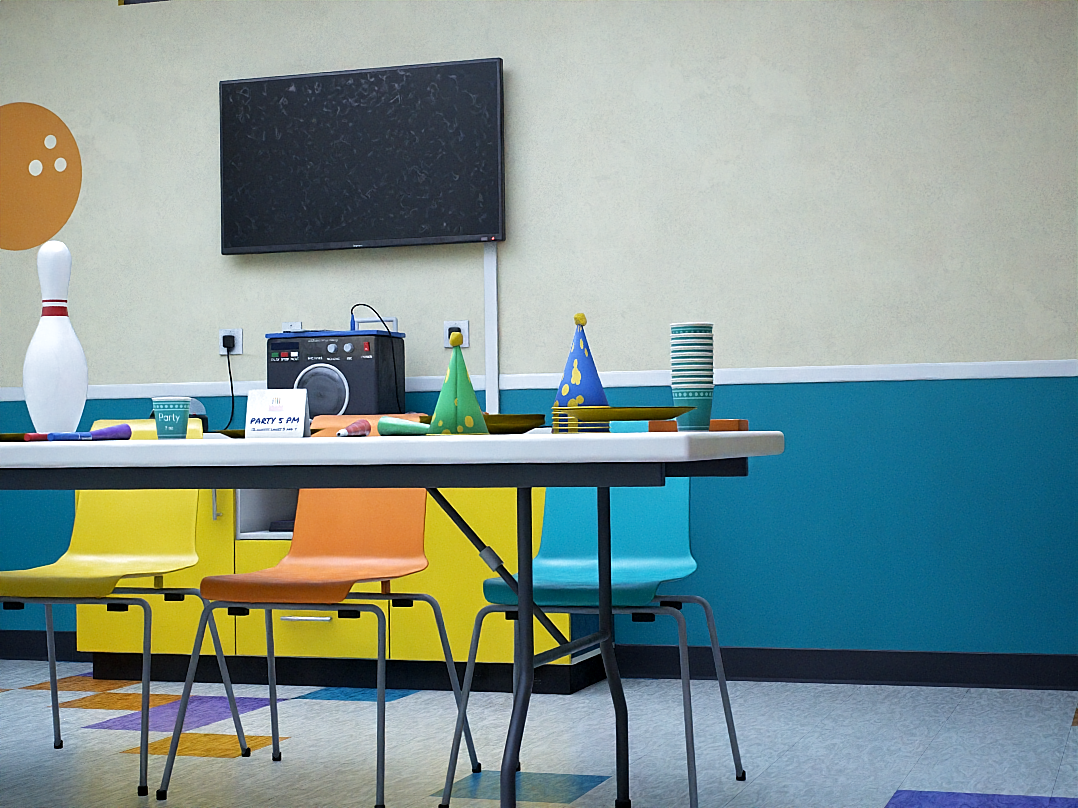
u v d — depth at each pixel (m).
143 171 6.118
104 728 4.729
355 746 4.396
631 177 5.580
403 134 5.736
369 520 4.082
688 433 2.809
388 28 5.840
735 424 3.307
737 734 4.489
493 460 2.898
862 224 5.355
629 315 5.578
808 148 5.408
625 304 5.582
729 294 5.480
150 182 6.109
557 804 3.670
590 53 5.625
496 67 5.640
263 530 5.658
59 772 4.108
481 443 2.901
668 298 5.539
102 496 4.359
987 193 5.243
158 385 6.086
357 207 5.784
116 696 5.321
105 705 5.142
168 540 4.276
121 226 6.143
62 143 6.218
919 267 5.302
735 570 5.466
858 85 5.363
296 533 4.131
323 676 5.464
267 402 3.376
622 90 5.591
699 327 3.161
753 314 5.456
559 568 3.921
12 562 6.267
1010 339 5.219
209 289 6.036
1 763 4.234
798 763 4.085
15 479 3.242
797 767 4.036
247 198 5.908
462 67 5.675
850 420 5.361
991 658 5.224
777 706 4.938
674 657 5.520
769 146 5.445
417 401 5.797
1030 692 5.131
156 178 6.102
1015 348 5.214
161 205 6.095
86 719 4.888
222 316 6.019
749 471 5.455
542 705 5.020
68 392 3.429
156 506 4.310
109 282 6.156
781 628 5.421
